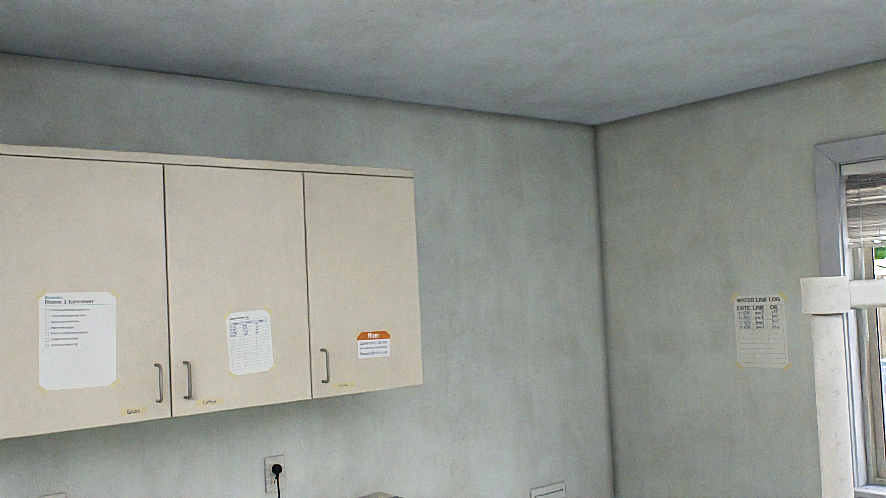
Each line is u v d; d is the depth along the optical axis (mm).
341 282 2769
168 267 2421
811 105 3242
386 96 3253
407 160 3362
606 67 2969
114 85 2675
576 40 2623
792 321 3309
